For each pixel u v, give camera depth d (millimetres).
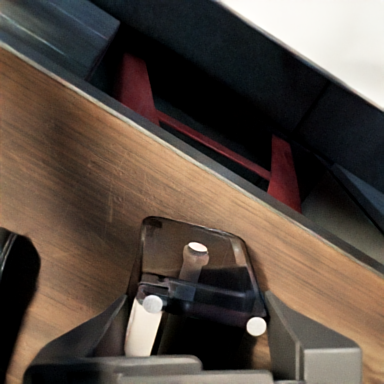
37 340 351
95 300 344
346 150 1125
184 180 320
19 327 347
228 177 329
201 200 325
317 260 343
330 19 255
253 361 366
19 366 357
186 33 1029
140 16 1014
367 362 371
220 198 325
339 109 1095
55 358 202
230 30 1032
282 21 254
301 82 1072
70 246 330
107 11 1008
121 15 1012
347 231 850
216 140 1102
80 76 442
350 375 204
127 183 319
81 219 325
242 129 1097
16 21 473
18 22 474
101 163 314
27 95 299
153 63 1044
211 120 1088
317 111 1094
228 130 1096
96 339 220
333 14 254
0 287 311
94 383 200
